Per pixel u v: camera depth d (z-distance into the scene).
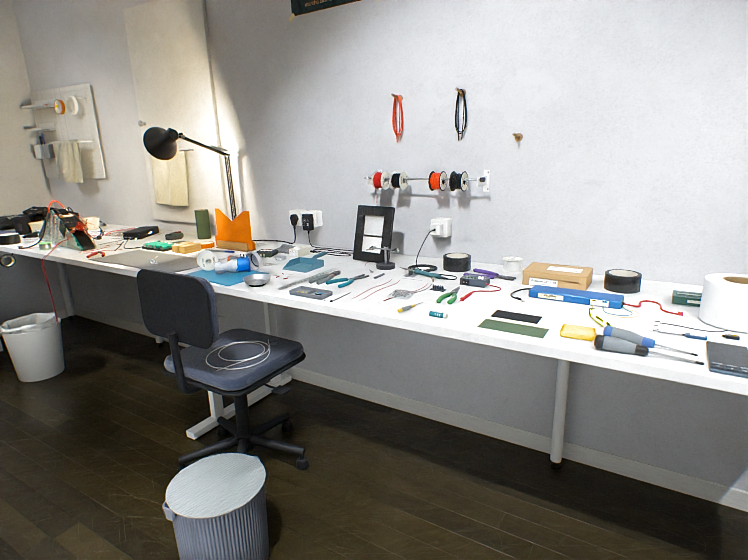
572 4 1.490
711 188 1.417
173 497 1.305
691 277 1.497
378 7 1.823
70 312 3.559
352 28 1.900
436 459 1.868
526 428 1.918
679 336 1.106
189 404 2.325
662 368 0.958
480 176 1.772
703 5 1.328
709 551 1.419
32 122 3.292
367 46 1.885
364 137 1.989
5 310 3.285
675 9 1.362
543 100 1.599
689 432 1.606
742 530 1.491
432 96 1.795
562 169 1.619
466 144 1.771
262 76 2.193
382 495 1.683
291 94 2.132
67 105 2.969
